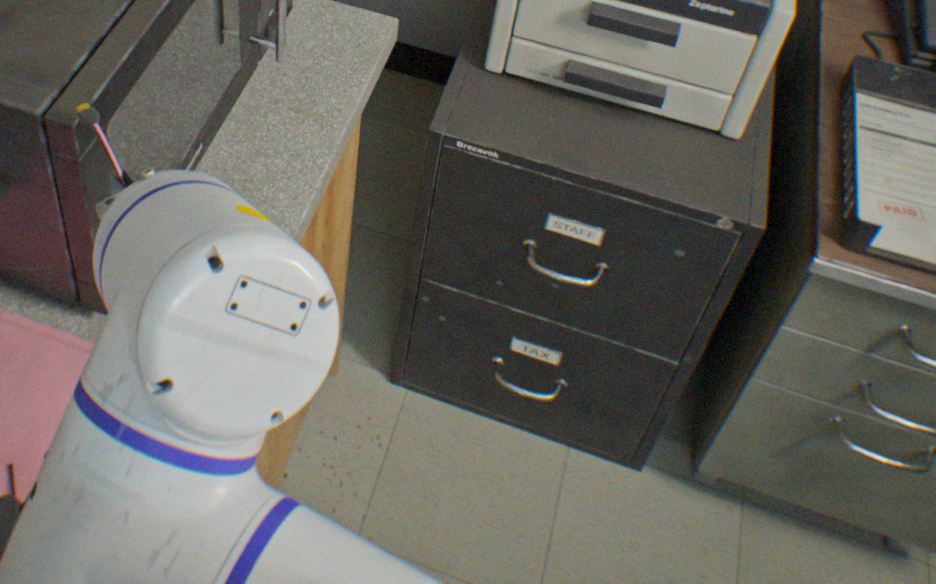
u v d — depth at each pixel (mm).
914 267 1320
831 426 1566
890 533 1679
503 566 1743
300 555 486
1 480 912
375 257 2190
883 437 1541
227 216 531
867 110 1524
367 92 1309
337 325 516
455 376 1887
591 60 1515
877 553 1787
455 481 1846
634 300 1590
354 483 1835
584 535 1787
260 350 498
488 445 1898
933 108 1535
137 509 491
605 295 1606
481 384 1874
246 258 493
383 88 2560
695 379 2015
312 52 1333
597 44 1493
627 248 1524
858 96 1545
